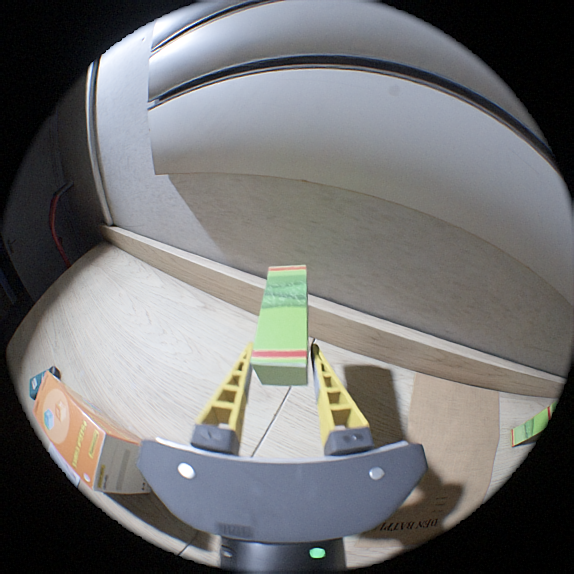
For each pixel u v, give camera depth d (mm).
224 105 149
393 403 229
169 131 188
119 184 337
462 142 90
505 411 162
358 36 64
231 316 338
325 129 137
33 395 102
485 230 119
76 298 332
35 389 113
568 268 57
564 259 60
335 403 112
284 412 227
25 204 539
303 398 242
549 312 105
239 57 106
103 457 73
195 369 262
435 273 188
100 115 218
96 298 341
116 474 77
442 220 139
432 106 85
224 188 239
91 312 310
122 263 438
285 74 112
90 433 82
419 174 127
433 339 226
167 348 281
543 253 82
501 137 63
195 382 247
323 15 54
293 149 160
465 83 52
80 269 417
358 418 87
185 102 155
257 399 238
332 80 105
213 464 55
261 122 152
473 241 146
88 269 417
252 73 118
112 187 359
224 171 201
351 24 56
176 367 260
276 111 140
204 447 69
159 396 222
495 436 131
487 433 144
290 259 267
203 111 159
